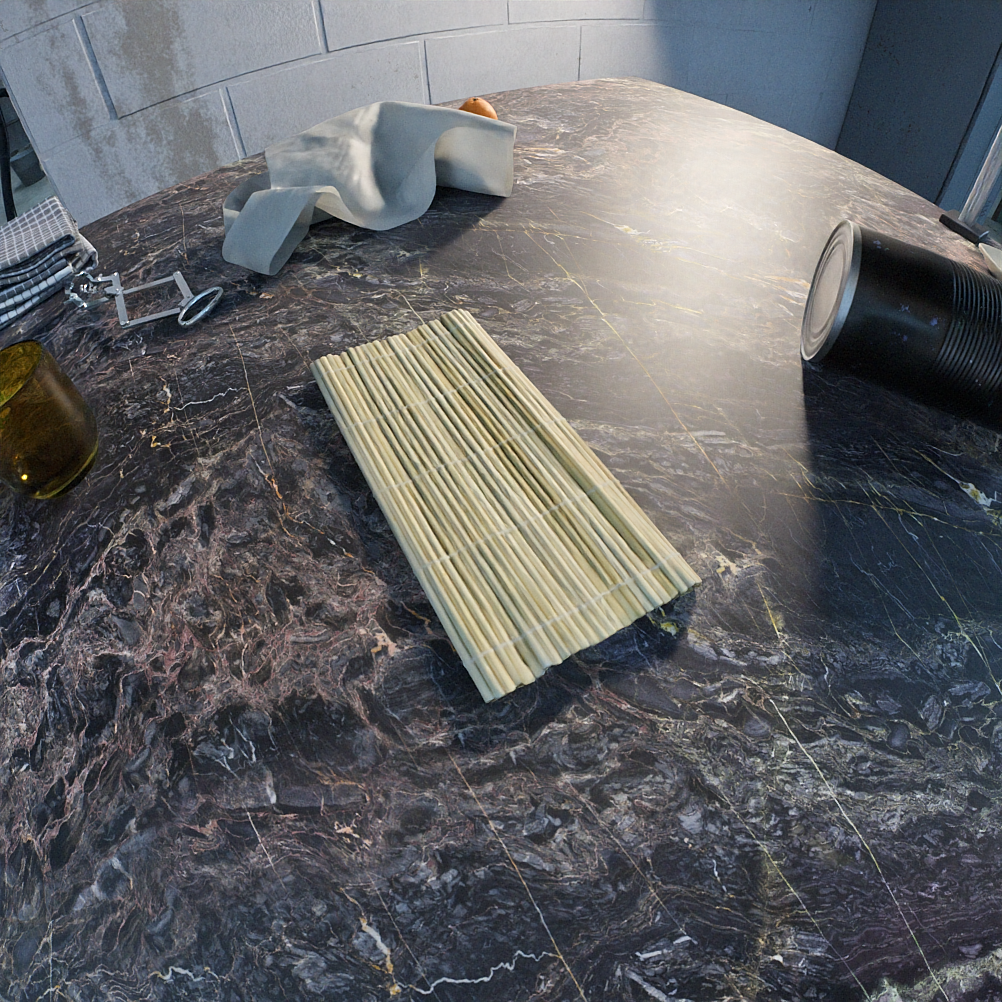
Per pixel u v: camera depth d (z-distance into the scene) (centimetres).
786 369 32.9
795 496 26.8
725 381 32.3
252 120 80.9
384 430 30.1
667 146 59.2
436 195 50.8
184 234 51.5
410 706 21.9
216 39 67.0
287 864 18.0
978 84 103.4
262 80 76.3
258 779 20.1
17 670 23.0
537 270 40.7
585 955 15.6
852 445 28.7
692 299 37.8
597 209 47.3
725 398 31.4
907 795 17.2
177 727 21.4
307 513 28.1
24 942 15.0
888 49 122.7
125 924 16.1
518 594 23.6
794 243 43.6
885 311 25.3
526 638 22.3
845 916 14.9
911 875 15.2
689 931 15.7
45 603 25.4
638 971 15.0
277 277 43.0
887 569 23.7
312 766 20.4
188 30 63.5
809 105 141.8
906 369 26.7
